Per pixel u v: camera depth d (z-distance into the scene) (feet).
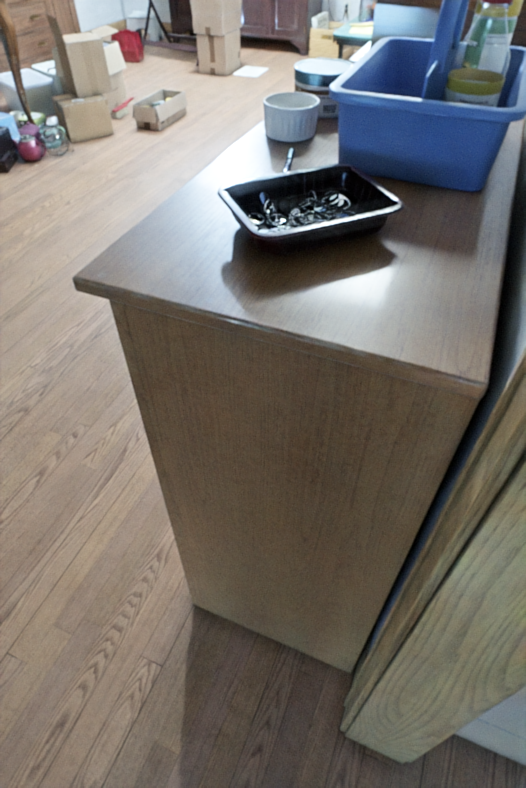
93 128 10.750
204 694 3.477
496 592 1.402
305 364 1.617
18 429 5.151
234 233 1.927
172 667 3.596
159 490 4.635
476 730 3.092
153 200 8.795
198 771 3.178
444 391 1.468
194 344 1.766
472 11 3.085
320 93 2.753
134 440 5.047
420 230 1.940
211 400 1.956
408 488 1.849
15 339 6.155
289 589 2.947
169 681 3.534
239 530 2.663
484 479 1.153
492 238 1.896
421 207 2.075
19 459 4.885
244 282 1.694
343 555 2.400
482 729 3.036
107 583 4.025
